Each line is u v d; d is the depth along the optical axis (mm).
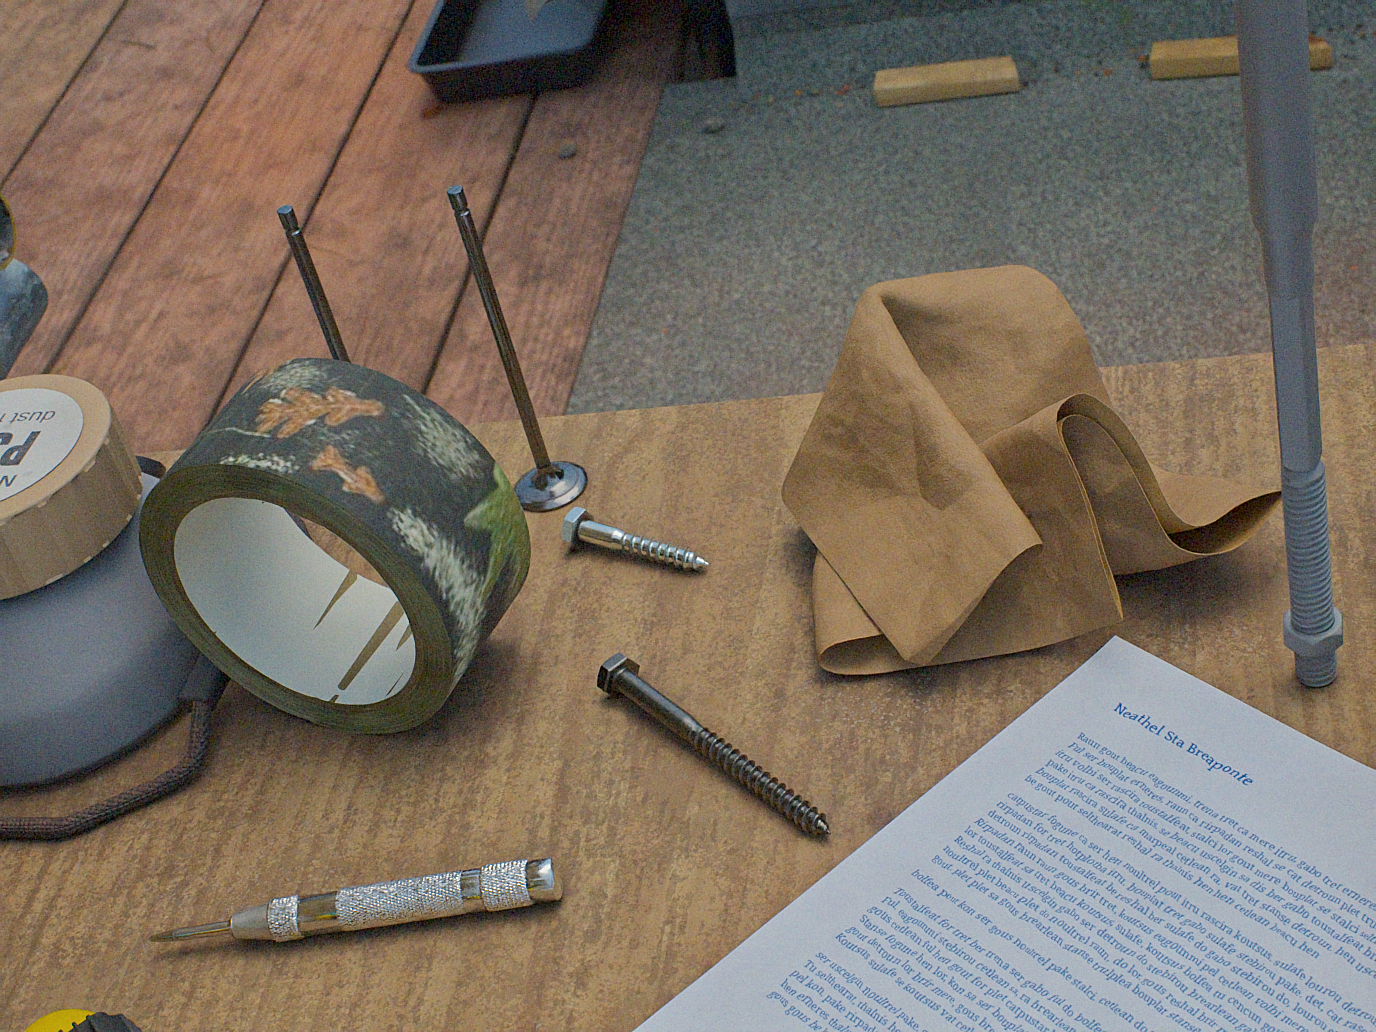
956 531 712
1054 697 705
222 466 699
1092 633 725
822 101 2676
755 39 2725
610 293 2455
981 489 711
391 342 2471
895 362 738
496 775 733
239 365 2523
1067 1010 615
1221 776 666
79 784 773
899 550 729
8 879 744
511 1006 659
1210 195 2357
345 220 2695
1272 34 552
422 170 2748
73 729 763
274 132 2906
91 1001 695
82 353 2590
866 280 2371
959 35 2667
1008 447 720
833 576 746
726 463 832
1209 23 2598
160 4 3288
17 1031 692
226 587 765
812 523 759
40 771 767
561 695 756
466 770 738
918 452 728
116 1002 693
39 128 3073
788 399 854
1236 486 730
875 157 2555
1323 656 678
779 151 2609
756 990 642
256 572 776
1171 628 719
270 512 784
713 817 699
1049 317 774
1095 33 2629
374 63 2995
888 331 745
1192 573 736
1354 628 702
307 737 766
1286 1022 597
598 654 767
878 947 645
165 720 784
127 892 728
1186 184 2382
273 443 701
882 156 2553
